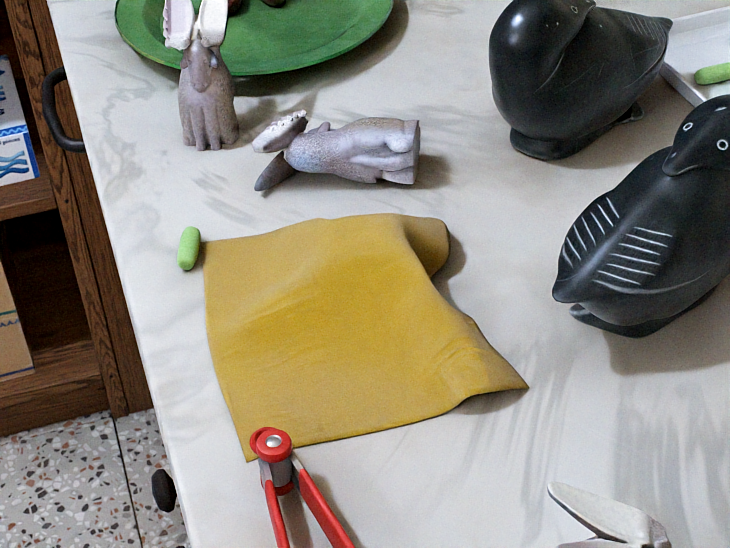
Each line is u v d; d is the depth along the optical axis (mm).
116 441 1711
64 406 1723
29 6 1298
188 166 722
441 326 577
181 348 604
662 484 529
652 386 574
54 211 1834
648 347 594
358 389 578
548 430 555
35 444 1711
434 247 628
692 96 741
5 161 1461
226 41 823
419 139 709
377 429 557
